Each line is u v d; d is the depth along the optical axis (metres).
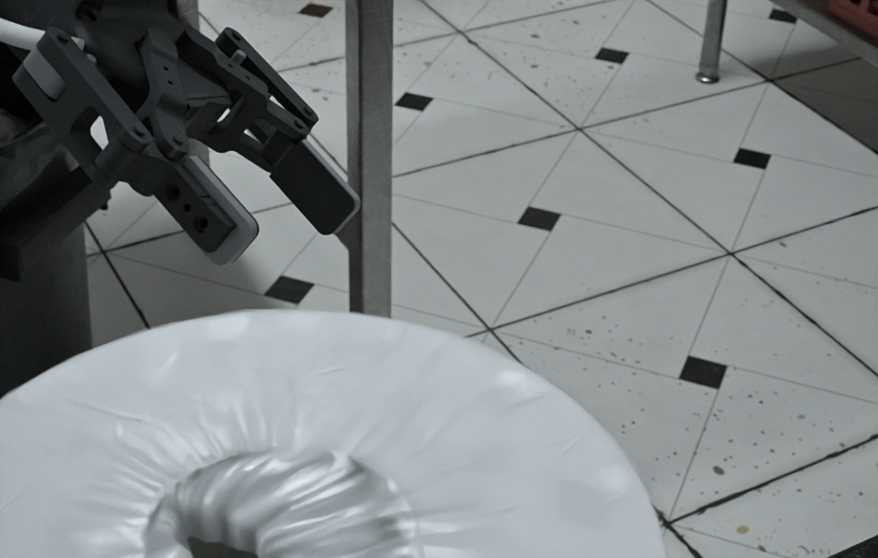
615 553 0.371
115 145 0.500
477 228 2.328
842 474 1.867
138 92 0.542
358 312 1.734
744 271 2.247
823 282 2.227
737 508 1.812
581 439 0.408
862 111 2.694
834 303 2.182
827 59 2.872
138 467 0.392
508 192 2.421
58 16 0.541
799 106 2.703
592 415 1.954
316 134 2.567
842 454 1.900
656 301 2.175
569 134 2.589
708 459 1.886
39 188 1.457
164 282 2.184
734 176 2.484
